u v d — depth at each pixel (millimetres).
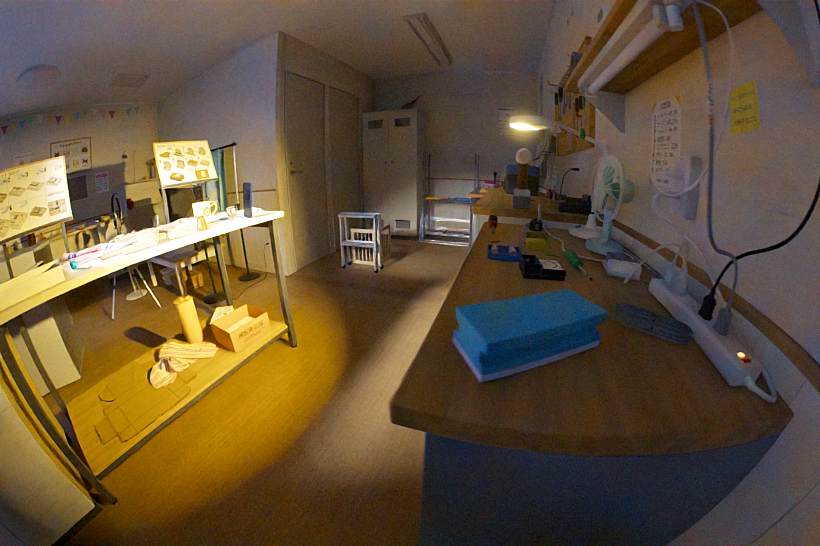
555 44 1628
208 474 699
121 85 1748
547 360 258
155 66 1744
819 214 82
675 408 168
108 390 742
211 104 2388
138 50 1312
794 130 99
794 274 126
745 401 136
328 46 2435
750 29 107
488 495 228
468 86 3416
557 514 211
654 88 456
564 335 269
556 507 208
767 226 177
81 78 1130
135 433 611
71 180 1744
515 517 231
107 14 660
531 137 3379
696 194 348
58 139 1409
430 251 3451
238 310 1414
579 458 179
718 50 198
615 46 349
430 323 1859
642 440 155
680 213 384
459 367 264
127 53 1257
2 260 434
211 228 980
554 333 247
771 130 142
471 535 273
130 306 1820
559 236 804
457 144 3734
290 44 2084
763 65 115
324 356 1496
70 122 1508
